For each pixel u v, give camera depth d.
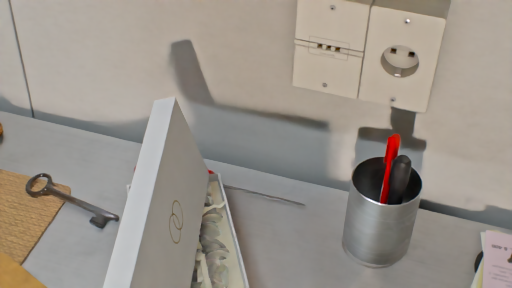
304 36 0.824
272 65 0.914
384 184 0.872
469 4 0.790
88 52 0.988
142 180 0.740
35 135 1.040
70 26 0.970
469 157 0.913
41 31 0.990
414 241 0.917
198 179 0.860
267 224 0.931
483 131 0.884
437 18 0.764
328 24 0.806
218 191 0.916
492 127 0.876
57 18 0.968
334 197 0.968
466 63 0.835
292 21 0.867
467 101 0.865
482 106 0.863
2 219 0.922
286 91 0.932
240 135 1.000
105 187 0.971
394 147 0.831
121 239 0.687
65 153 1.015
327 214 0.946
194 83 0.968
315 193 0.973
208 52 0.930
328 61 0.835
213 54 0.930
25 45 1.014
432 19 0.766
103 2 0.930
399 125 0.914
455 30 0.814
